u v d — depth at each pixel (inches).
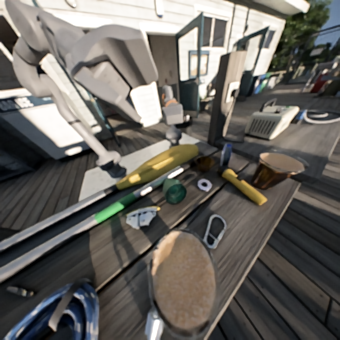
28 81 11.22
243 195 11.83
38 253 9.16
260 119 21.86
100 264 8.72
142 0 75.21
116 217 11.93
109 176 22.52
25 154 82.30
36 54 9.23
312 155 17.29
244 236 8.83
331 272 20.92
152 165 17.06
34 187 59.85
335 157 45.24
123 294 7.22
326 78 117.93
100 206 13.47
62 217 12.02
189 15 95.74
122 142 96.77
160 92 181.03
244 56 16.81
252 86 183.88
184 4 89.80
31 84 11.44
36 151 85.04
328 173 39.40
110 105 5.71
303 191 35.27
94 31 5.09
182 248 5.76
